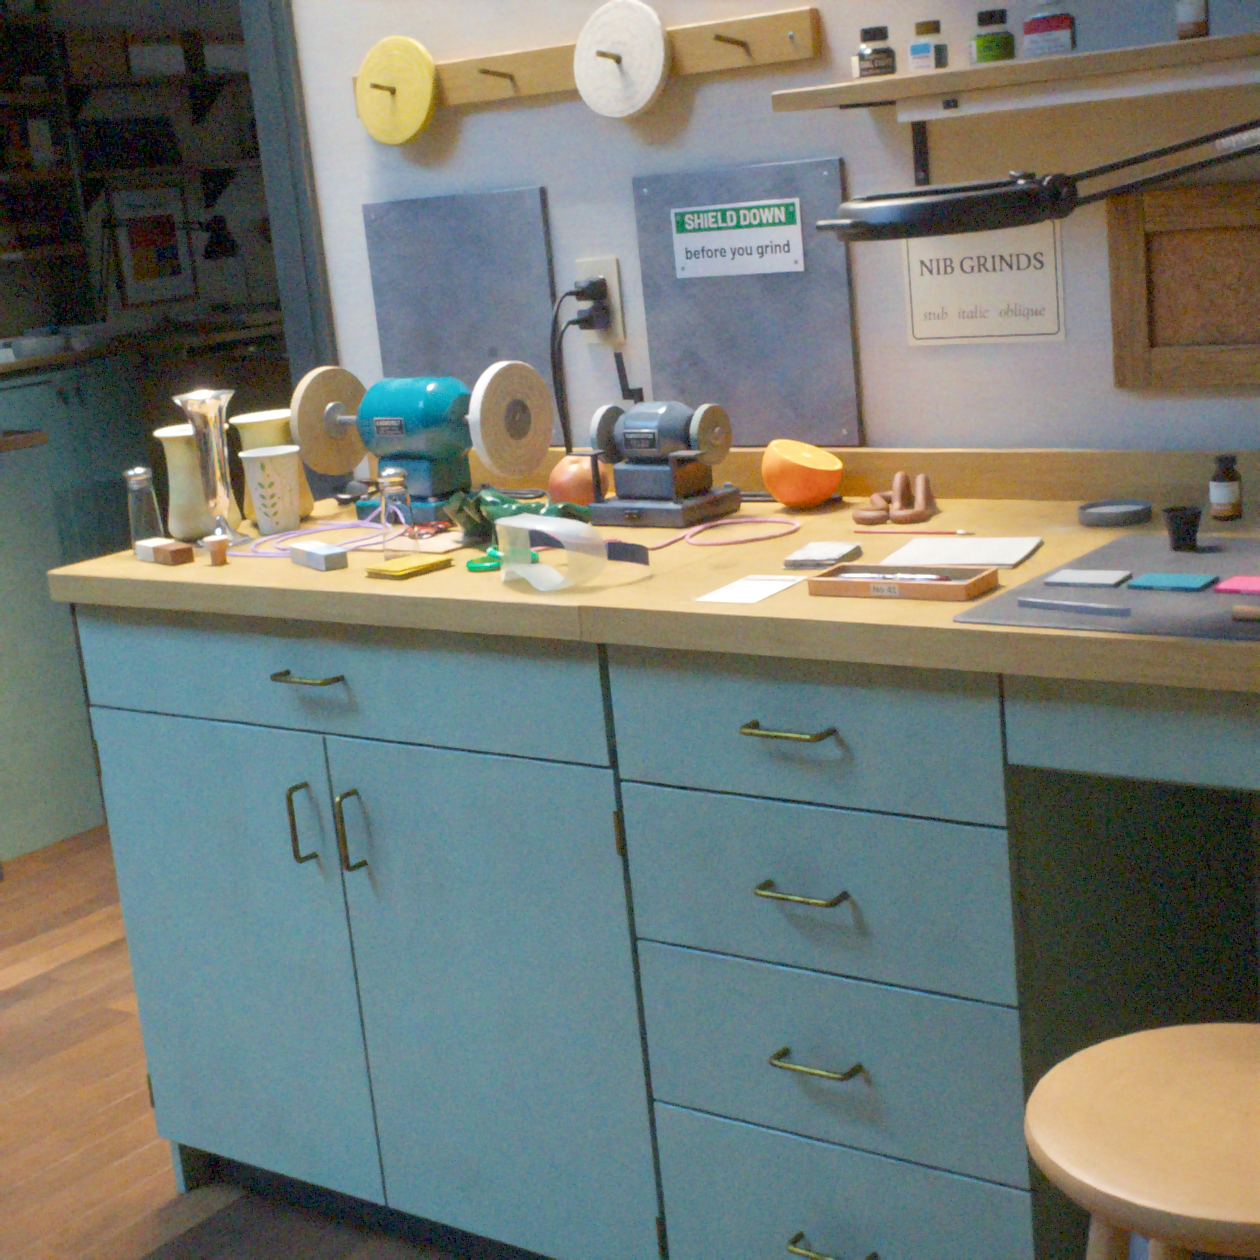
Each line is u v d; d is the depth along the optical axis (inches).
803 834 81.07
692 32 102.65
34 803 178.01
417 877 95.09
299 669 96.59
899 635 74.81
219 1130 108.90
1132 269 91.84
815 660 78.74
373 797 95.61
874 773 78.34
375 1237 106.65
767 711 80.70
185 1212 111.33
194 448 107.79
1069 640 70.73
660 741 84.35
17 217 285.23
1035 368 96.64
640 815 85.96
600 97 105.48
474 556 96.81
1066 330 95.26
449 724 91.48
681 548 93.59
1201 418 92.38
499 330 115.16
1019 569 81.89
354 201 120.08
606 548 92.39
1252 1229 52.10
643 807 85.76
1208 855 90.58
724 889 84.17
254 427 110.79
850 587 79.85
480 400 102.84
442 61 113.67
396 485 96.12
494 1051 94.73
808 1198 85.38
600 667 85.49
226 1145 108.84
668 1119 89.12
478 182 114.16
